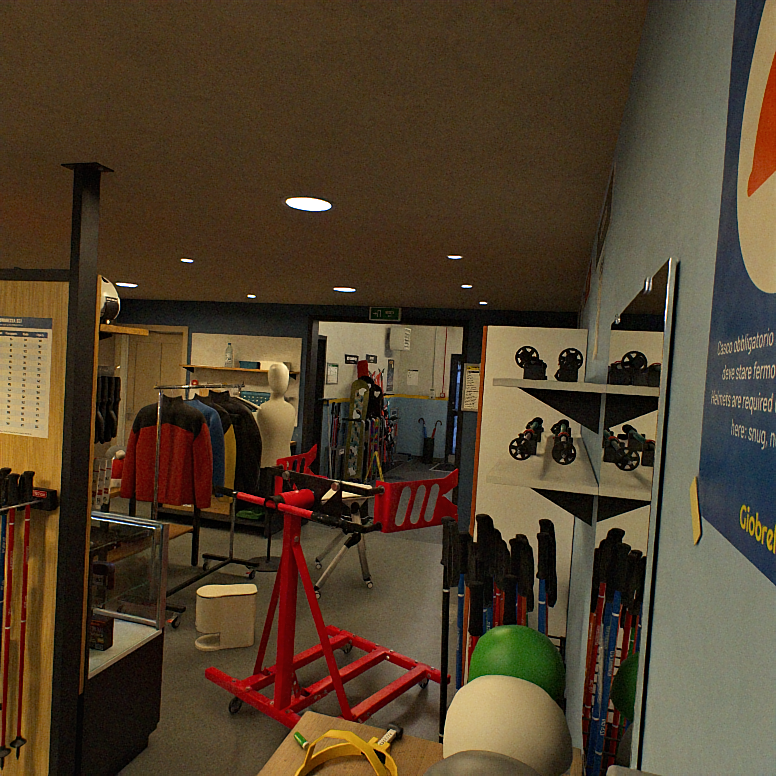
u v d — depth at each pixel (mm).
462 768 722
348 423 8585
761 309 296
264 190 2190
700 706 360
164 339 6864
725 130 401
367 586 4617
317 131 1606
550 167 1770
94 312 2091
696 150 494
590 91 1292
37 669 2107
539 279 3776
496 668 1077
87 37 1197
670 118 651
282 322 6305
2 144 1865
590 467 1543
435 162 1788
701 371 420
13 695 2142
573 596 2179
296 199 2269
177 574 4667
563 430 1914
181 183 2166
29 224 3052
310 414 6302
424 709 3011
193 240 3206
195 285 5197
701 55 502
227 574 4734
